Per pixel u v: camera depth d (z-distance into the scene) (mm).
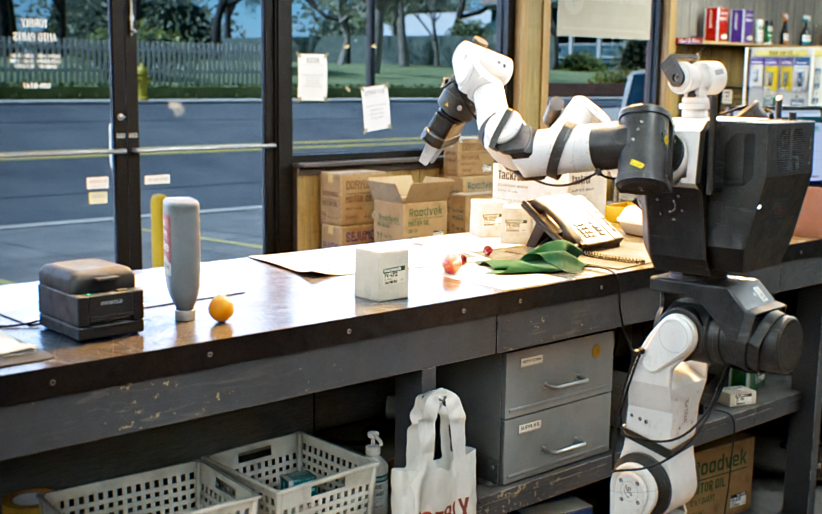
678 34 9090
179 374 1975
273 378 2112
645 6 8876
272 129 6724
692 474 2393
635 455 2370
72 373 1835
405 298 2399
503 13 7890
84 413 1865
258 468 2782
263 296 2397
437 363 2391
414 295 2433
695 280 2240
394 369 2312
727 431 3281
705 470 3492
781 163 2105
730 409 3337
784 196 2153
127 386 1911
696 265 2192
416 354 2347
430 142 2452
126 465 2709
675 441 2338
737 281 2242
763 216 2118
